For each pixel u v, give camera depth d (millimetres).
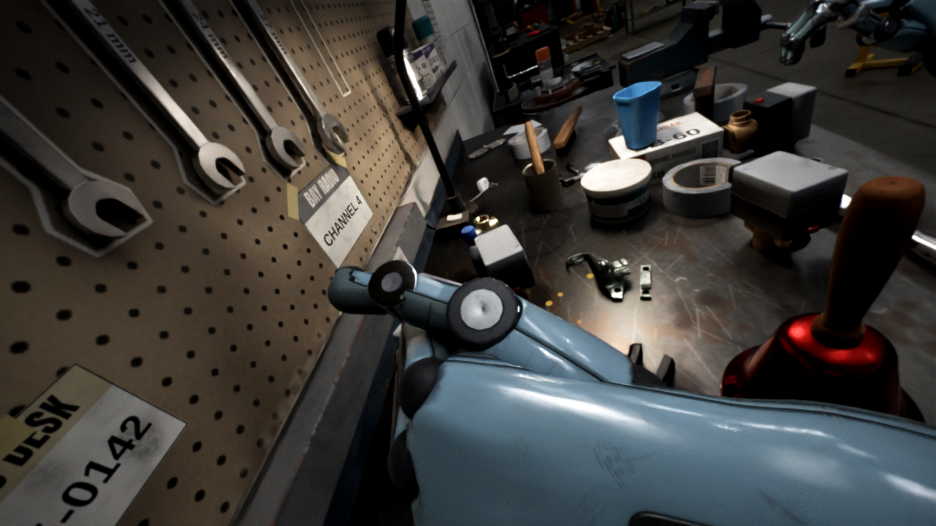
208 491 264
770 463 63
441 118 1239
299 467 309
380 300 117
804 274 398
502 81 2383
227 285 317
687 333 397
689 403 74
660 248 515
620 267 473
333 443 351
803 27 418
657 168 624
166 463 244
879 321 332
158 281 265
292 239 405
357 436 420
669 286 456
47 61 234
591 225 622
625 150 644
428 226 784
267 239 371
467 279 639
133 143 272
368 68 713
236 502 280
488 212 812
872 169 477
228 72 361
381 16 855
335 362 401
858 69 2265
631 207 567
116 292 240
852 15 372
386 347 524
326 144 489
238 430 295
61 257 218
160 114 296
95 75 258
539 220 701
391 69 774
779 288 396
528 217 726
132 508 222
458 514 85
